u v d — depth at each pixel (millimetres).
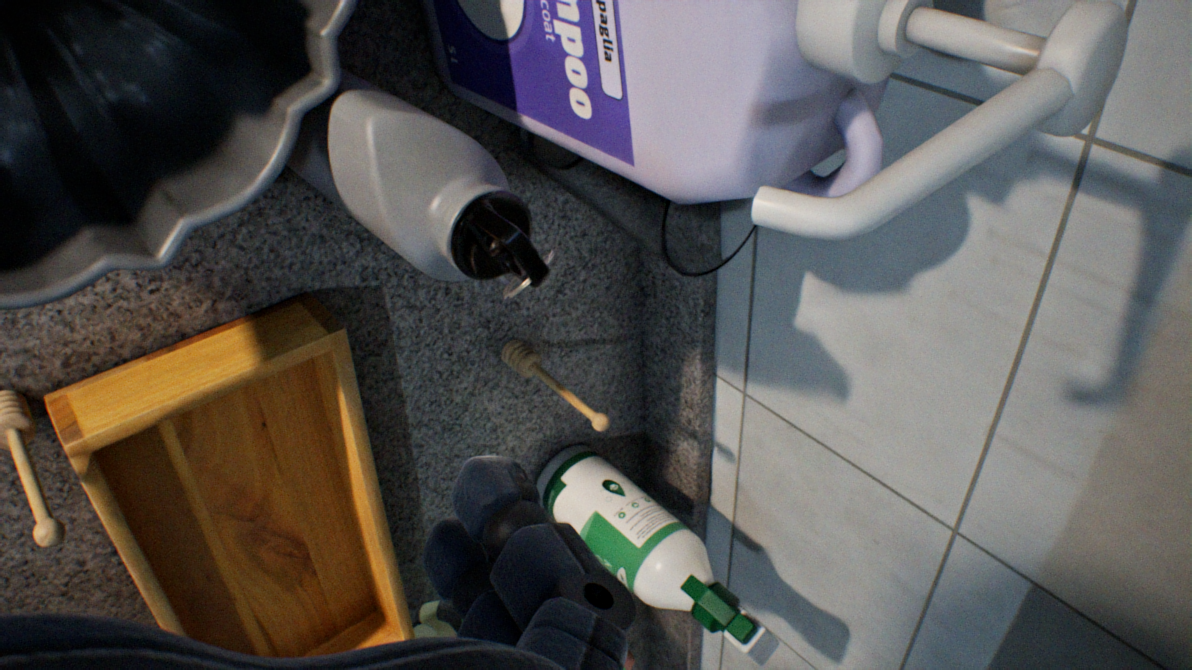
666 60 308
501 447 663
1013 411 474
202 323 441
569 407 698
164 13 350
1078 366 427
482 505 170
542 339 636
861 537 643
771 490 714
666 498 823
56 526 322
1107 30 221
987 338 466
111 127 345
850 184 356
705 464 759
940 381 509
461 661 93
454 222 312
